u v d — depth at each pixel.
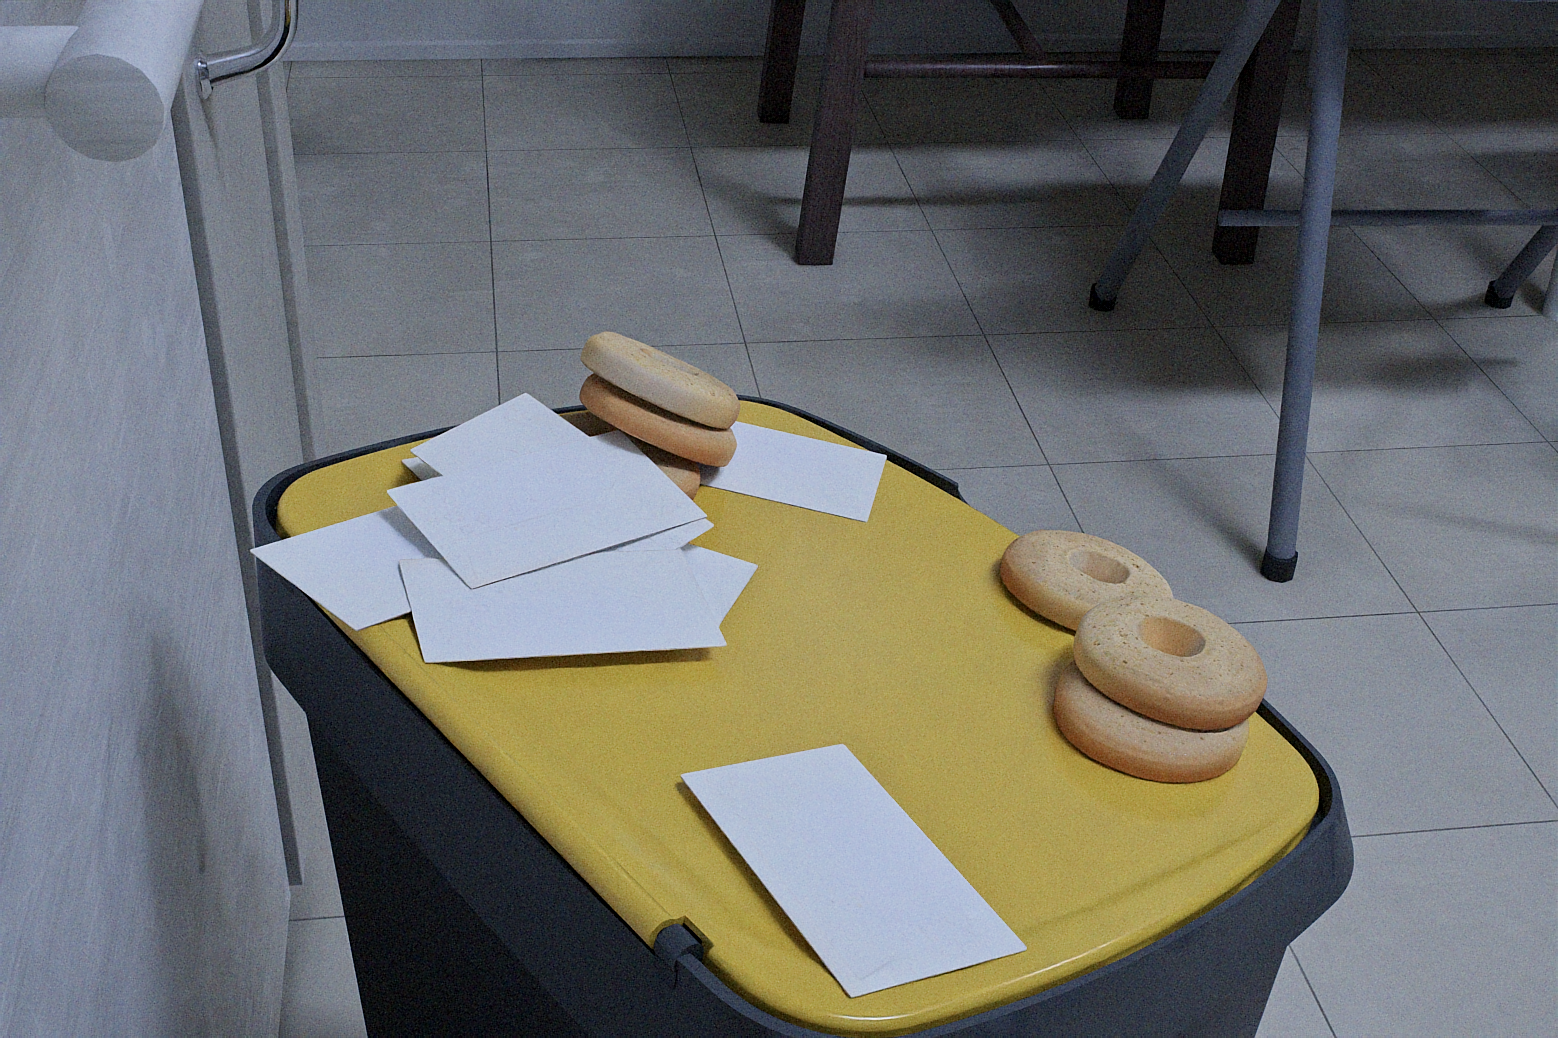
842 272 1.841
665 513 0.599
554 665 0.535
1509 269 1.800
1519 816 1.224
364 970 0.699
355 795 0.622
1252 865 0.504
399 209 1.915
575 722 0.513
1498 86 2.361
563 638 0.537
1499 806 1.231
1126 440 1.598
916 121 2.176
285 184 1.063
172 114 0.729
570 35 2.287
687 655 0.551
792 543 0.621
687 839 0.476
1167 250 1.916
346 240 1.850
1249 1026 0.589
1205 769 0.532
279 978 0.901
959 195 2.007
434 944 0.606
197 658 0.711
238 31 0.951
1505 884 1.171
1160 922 0.475
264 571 0.577
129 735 0.578
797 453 0.677
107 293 0.579
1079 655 0.553
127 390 0.603
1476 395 1.692
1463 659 1.362
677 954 0.432
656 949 0.437
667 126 2.130
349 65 2.243
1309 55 2.425
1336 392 1.685
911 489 0.670
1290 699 1.315
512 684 0.524
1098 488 1.533
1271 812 0.528
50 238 0.507
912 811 0.502
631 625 0.548
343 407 1.585
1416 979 1.101
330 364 1.645
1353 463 1.584
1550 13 2.472
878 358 1.699
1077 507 1.508
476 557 0.562
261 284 0.993
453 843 0.517
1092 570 0.627
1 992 0.423
